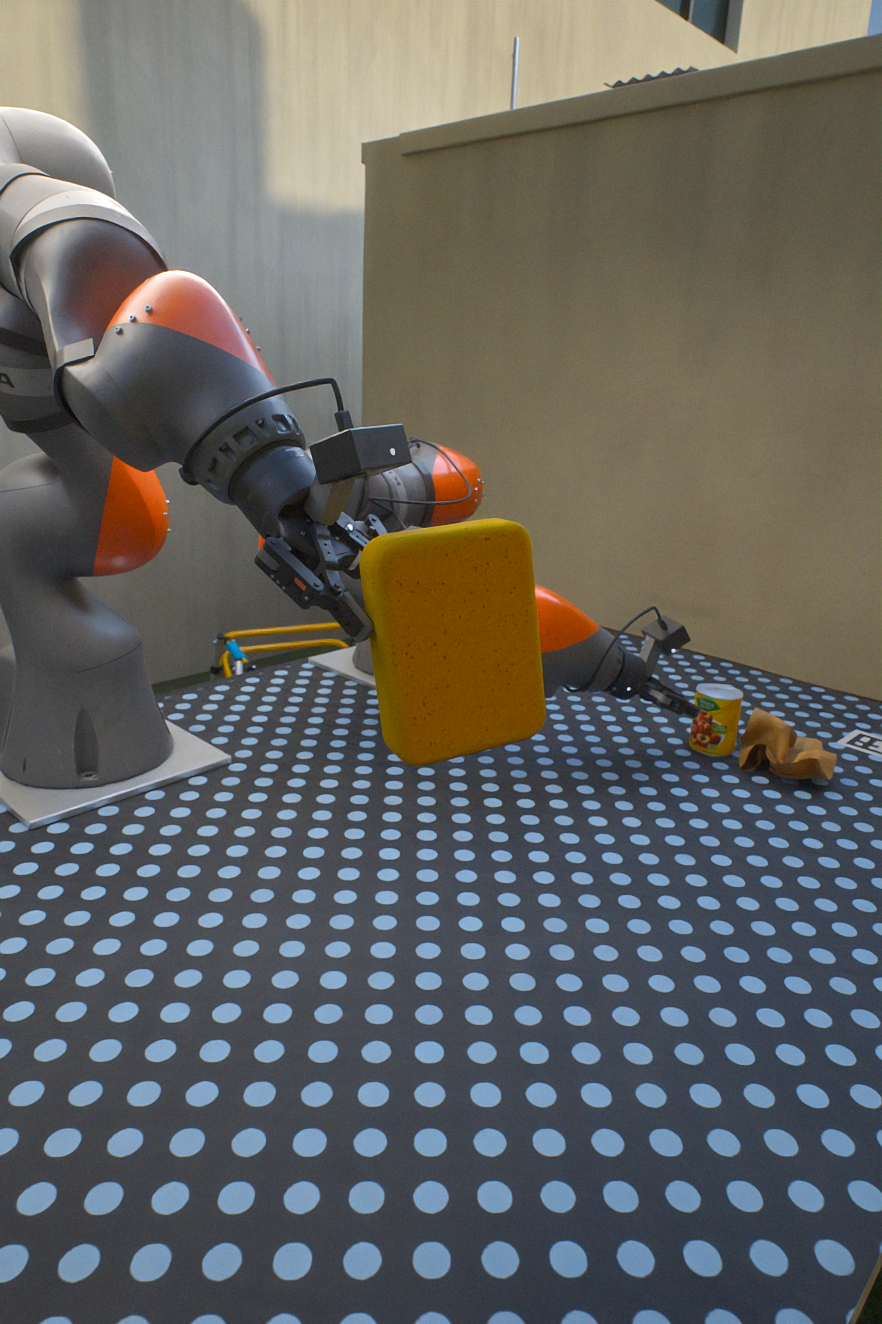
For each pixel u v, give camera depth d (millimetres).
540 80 5087
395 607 665
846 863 1130
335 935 936
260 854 1083
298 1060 765
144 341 701
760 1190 664
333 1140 688
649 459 2551
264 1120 703
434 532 675
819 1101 750
